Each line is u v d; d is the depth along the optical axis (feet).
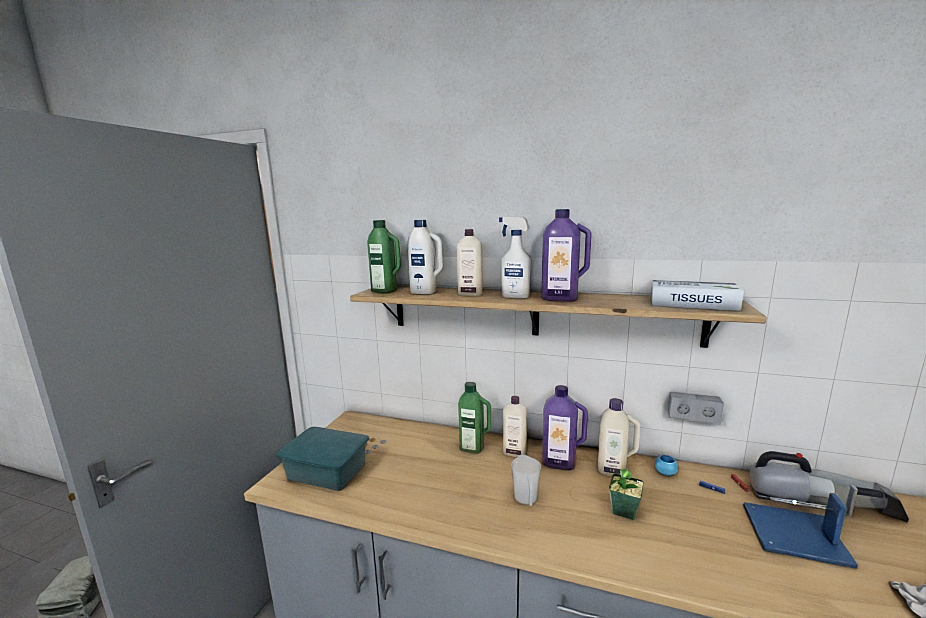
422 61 4.750
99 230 4.057
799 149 3.869
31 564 7.310
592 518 4.032
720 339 4.475
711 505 4.162
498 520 4.038
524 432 4.945
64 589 6.261
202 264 5.092
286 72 5.315
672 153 4.197
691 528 3.877
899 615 3.025
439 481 4.635
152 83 6.022
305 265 5.952
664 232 4.394
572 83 4.326
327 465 4.388
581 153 4.461
